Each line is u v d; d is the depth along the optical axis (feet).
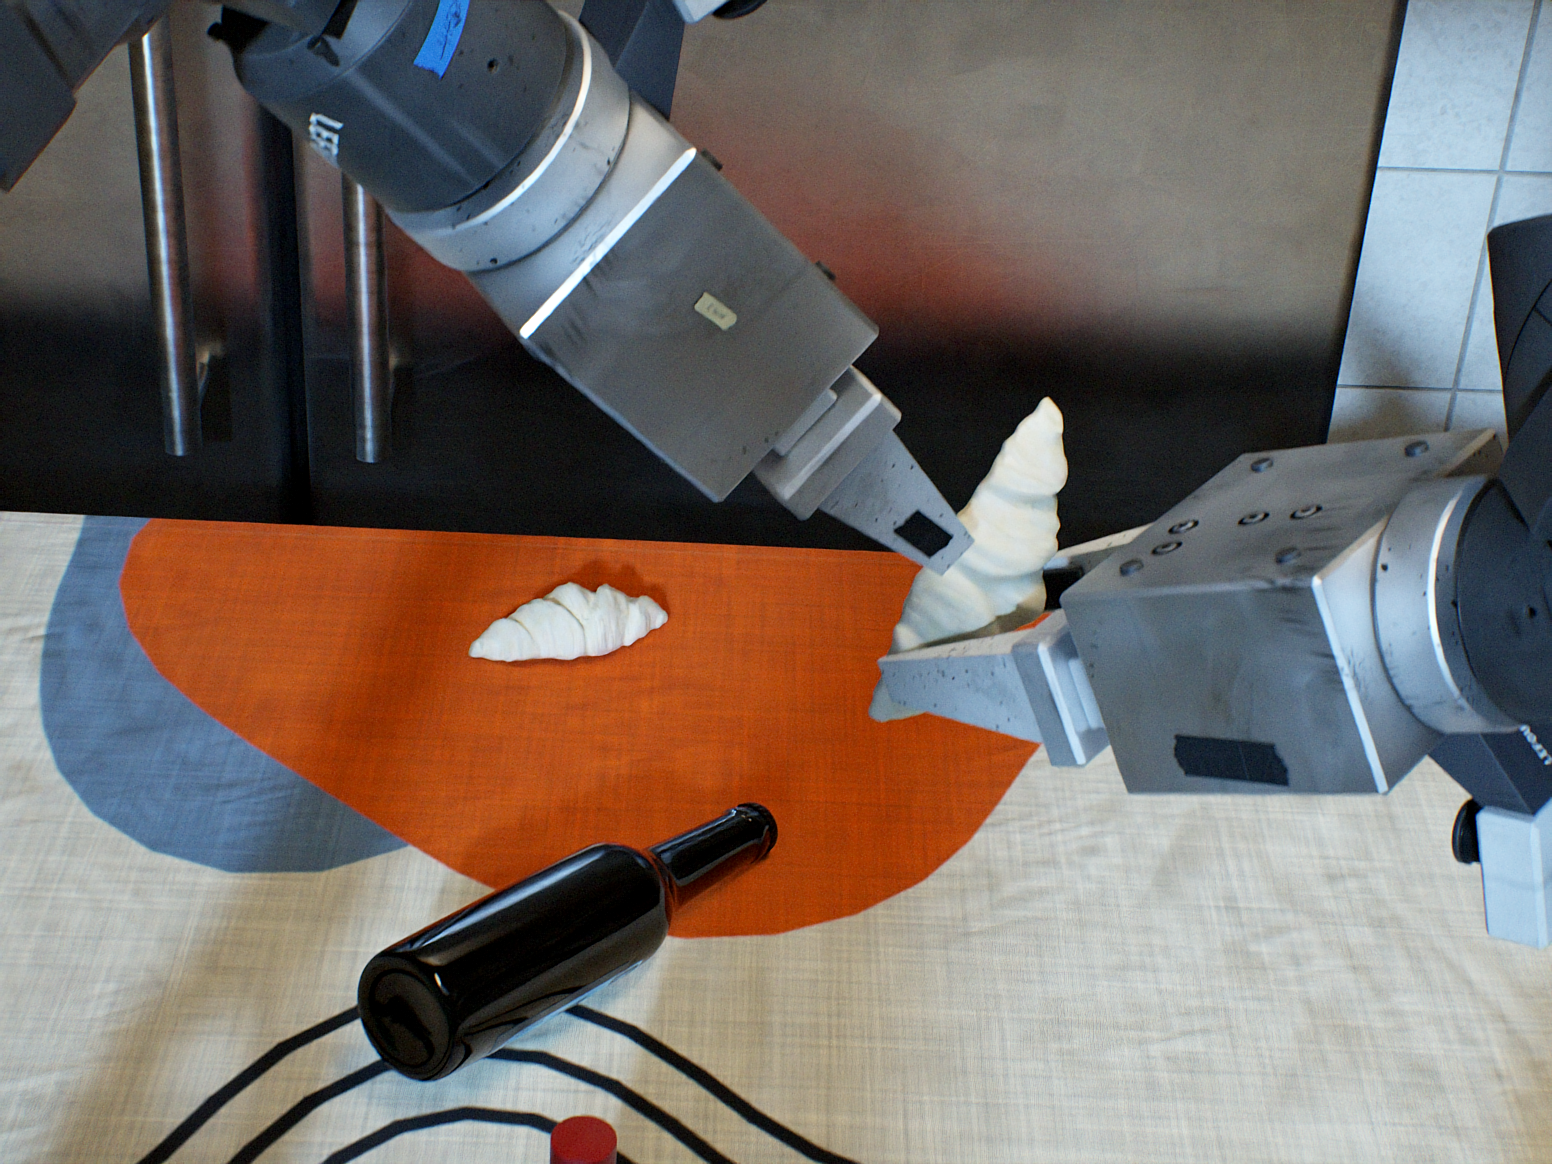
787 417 2.122
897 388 5.120
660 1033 3.654
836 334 2.101
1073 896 3.951
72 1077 3.534
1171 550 2.237
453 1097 3.532
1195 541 2.239
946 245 4.966
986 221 4.942
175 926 3.797
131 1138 3.445
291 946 3.772
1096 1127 3.544
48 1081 3.526
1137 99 4.824
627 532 5.278
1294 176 4.907
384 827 4.010
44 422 5.131
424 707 4.277
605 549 4.713
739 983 3.749
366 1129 3.475
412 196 1.960
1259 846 4.078
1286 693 2.120
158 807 4.026
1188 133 4.859
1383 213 7.366
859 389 2.136
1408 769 2.124
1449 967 3.861
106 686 4.286
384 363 4.871
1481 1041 3.731
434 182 1.943
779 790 4.135
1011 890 3.956
